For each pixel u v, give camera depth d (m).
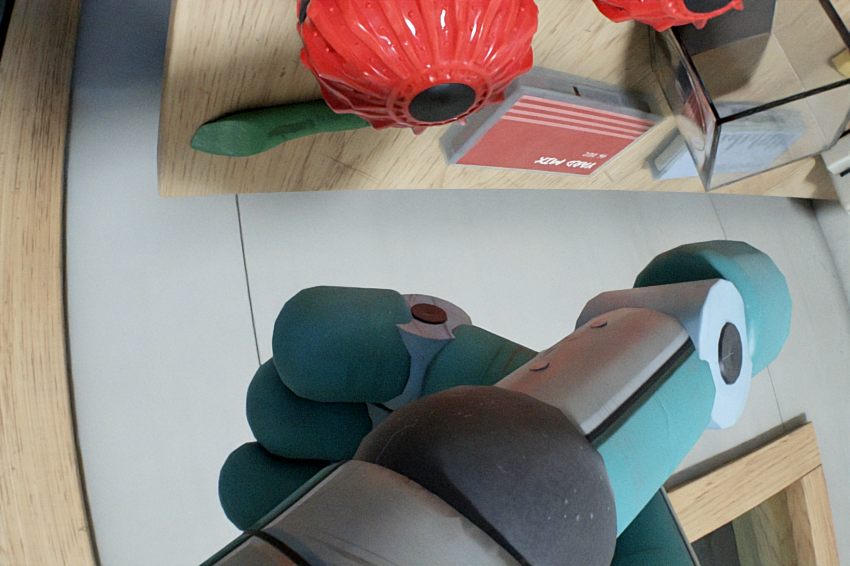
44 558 0.252
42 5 0.362
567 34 0.270
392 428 0.054
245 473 0.119
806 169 0.519
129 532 0.288
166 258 0.354
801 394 0.547
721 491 0.443
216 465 0.322
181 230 0.364
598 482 0.050
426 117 0.184
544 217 0.484
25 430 0.273
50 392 0.287
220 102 0.260
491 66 0.172
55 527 0.262
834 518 0.510
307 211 0.404
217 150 0.282
